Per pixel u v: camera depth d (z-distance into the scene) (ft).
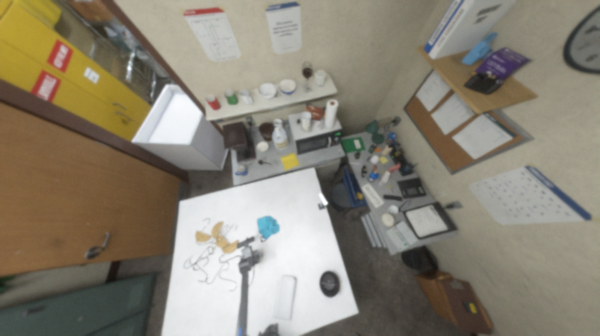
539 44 3.192
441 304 6.027
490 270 4.968
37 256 3.931
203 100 4.902
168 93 7.820
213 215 5.195
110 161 5.430
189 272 4.599
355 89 6.155
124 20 3.270
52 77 5.624
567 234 3.494
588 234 3.298
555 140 3.266
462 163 4.721
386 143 6.762
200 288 4.450
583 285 3.569
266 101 4.758
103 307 5.375
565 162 3.244
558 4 2.993
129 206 5.645
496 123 3.854
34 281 5.553
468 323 5.285
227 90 4.530
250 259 3.763
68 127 4.912
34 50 5.514
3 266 3.616
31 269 3.852
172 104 7.891
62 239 4.250
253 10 3.521
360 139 6.874
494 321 5.397
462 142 4.563
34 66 5.380
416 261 7.205
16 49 5.213
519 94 3.326
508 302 4.839
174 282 4.524
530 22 3.237
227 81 4.599
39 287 5.608
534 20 3.199
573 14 2.902
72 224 4.426
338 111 6.963
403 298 6.718
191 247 4.843
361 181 6.154
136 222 5.750
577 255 3.487
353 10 4.018
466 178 4.777
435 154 5.473
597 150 2.971
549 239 3.718
